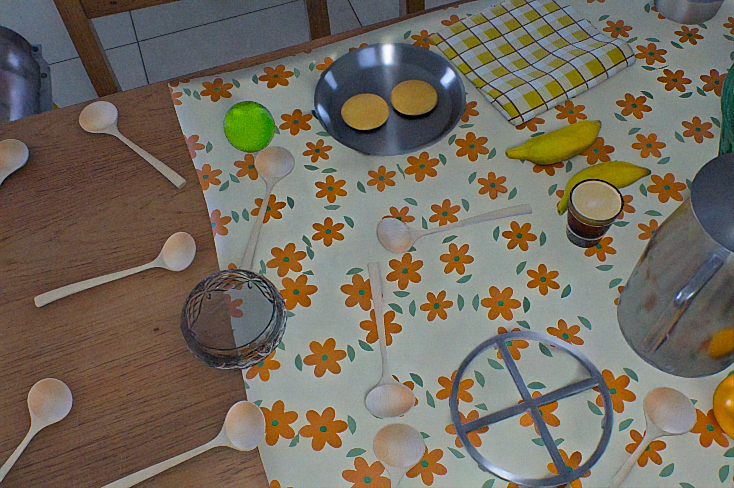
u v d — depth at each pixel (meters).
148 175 0.807
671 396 0.637
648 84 0.850
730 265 0.521
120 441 0.647
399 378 0.668
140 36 2.031
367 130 0.828
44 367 0.688
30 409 0.659
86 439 0.649
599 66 0.845
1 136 0.847
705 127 0.812
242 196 0.786
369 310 0.706
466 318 0.698
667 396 0.638
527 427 0.639
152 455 0.639
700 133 0.808
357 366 0.675
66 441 0.649
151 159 0.807
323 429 0.645
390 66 0.880
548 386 0.658
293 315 0.706
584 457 0.623
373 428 0.643
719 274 0.534
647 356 0.654
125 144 0.833
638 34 0.894
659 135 0.808
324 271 0.731
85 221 0.777
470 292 0.713
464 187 0.781
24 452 0.645
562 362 0.670
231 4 2.089
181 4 2.097
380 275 0.727
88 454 0.642
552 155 0.772
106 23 2.066
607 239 0.739
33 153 0.831
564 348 0.659
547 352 0.676
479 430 0.639
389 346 0.685
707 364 0.626
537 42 0.885
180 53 1.989
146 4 1.197
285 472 0.626
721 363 0.628
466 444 0.615
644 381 0.657
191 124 0.844
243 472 0.628
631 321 0.651
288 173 0.789
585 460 0.622
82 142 0.837
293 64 0.890
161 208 0.782
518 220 0.755
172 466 0.633
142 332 0.704
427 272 0.726
